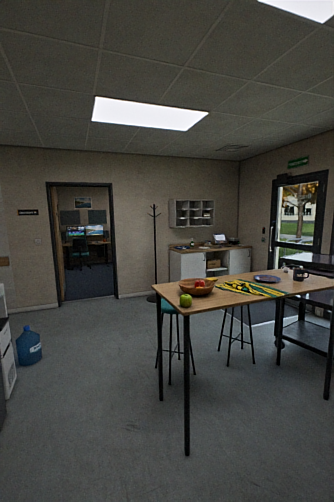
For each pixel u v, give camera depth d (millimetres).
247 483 1357
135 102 2242
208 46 1537
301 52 1621
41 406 1939
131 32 1406
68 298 4523
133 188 4223
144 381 2209
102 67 1725
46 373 2349
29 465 1480
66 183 3831
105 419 1801
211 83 1968
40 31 1386
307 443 1585
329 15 1308
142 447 1578
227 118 2695
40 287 3946
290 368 2347
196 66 1739
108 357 2599
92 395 2047
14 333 3182
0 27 1347
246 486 1343
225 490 1325
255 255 4674
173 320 3488
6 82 1893
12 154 3526
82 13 1270
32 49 1531
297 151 3633
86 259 7806
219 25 1371
